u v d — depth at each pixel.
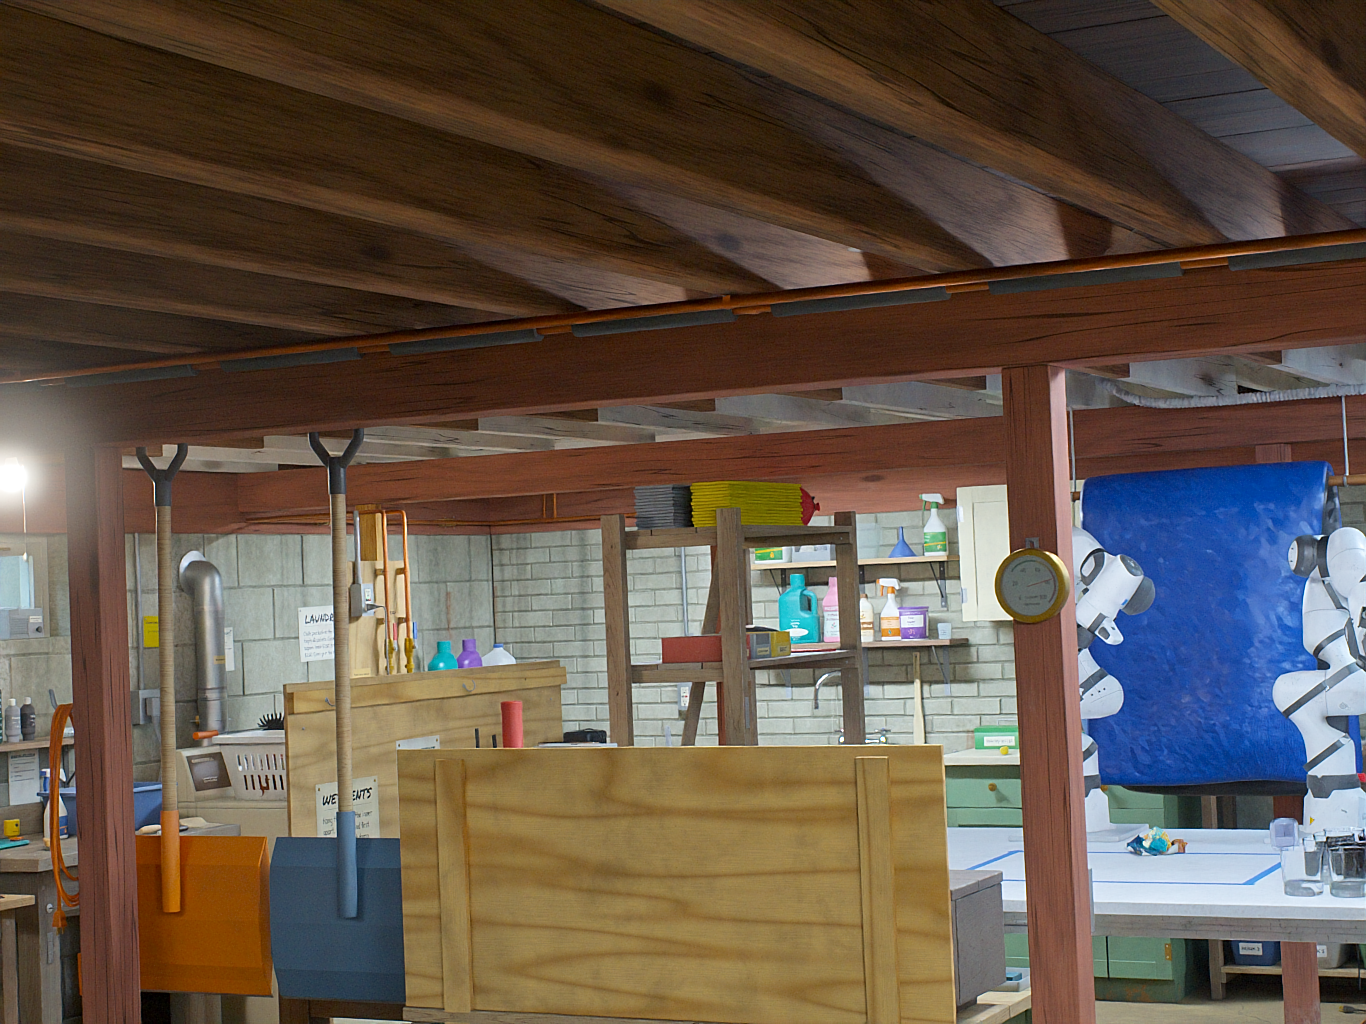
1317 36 2.551
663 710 9.930
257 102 2.850
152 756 8.251
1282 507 6.674
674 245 3.831
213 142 2.769
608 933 4.435
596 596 10.084
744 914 4.305
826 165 3.382
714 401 6.692
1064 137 3.063
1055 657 4.059
